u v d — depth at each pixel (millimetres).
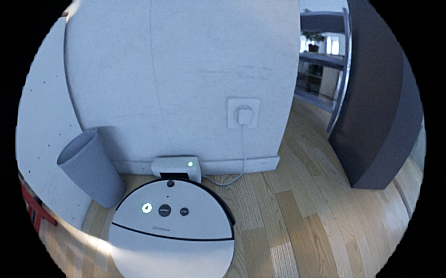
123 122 292
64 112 165
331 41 1855
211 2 137
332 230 203
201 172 419
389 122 119
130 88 238
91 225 190
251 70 242
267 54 218
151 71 224
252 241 240
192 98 276
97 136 232
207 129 331
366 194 245
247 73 247
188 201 265
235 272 172
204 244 182
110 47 156
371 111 219
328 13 245
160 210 236
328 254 145
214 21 169
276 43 199
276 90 272
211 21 169
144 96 258
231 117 304
